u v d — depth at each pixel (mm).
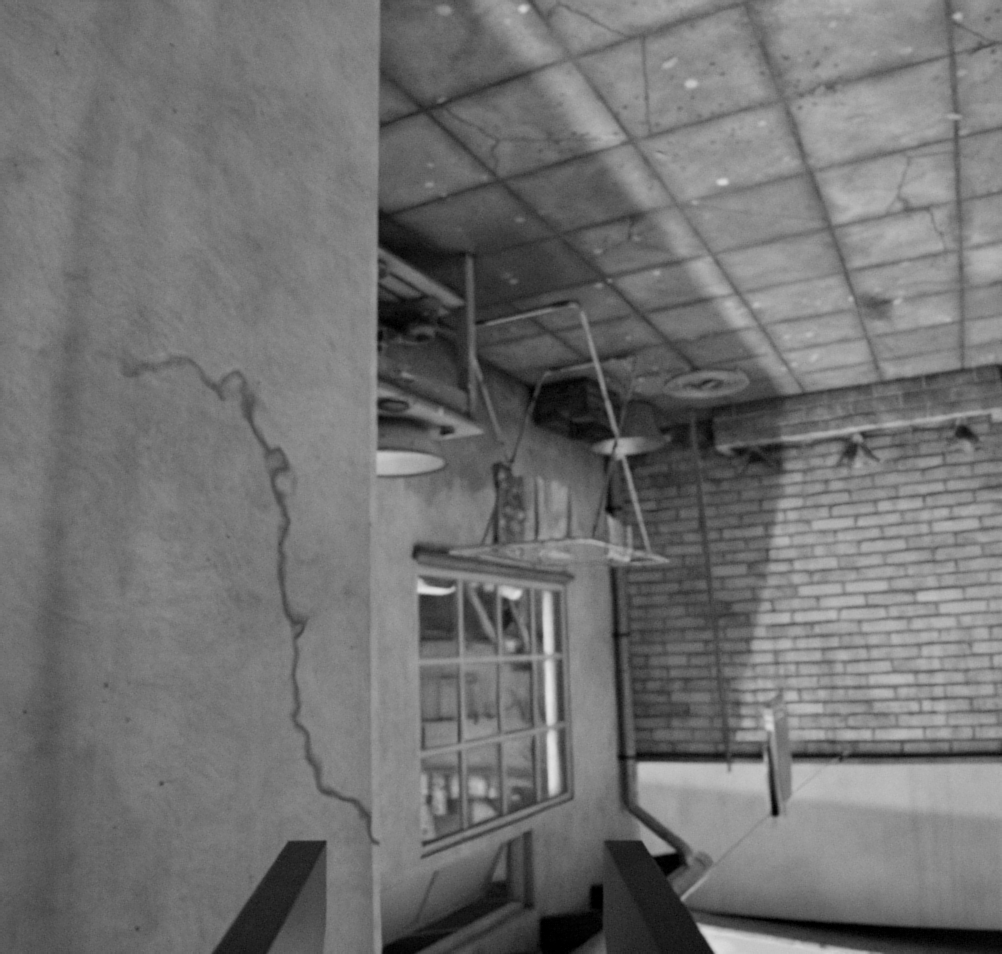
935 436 4594
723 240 2886
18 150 327
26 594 311
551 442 4644
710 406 4911
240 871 382
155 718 354
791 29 1859
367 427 513
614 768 4877
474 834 3526
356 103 544
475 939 3453
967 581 4399
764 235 2852
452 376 3794
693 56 1954
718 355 4049
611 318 3566
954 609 4407
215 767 379
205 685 381
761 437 4758
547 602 4636
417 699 3257
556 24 1845
